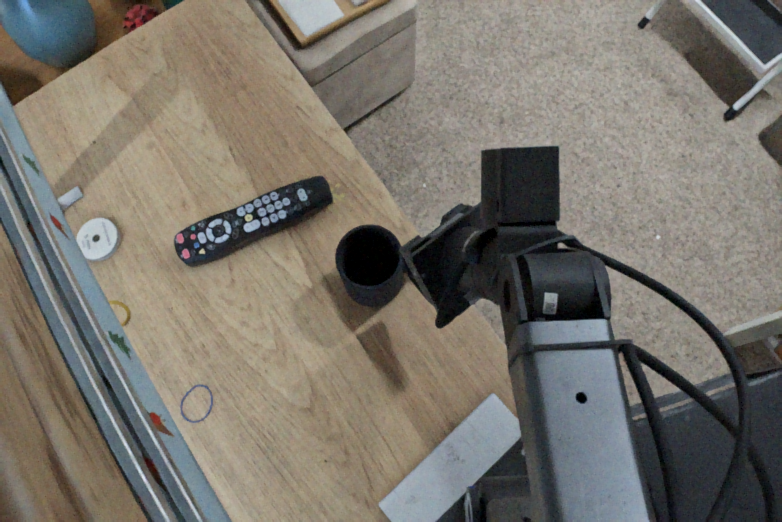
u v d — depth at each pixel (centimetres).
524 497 52.5
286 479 67.5
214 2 88.1
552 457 29.7
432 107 167.7
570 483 28.9
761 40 147.5
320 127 81.5
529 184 40.8
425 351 72.0
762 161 162.5
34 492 7.2
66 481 8.0
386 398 70.3
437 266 51.3
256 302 73.9
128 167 79.7
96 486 8.7
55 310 27.6
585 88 169.5
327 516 66.3
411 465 68.0
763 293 150.8
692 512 83.5
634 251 154.4
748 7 150.7
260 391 70.6
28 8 86.1
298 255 75.8
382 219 77.3
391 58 146.5
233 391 70.6
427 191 159.8
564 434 30.3
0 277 9.8
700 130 165.4
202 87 83.5
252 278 74.9
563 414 30.9
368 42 134.1
